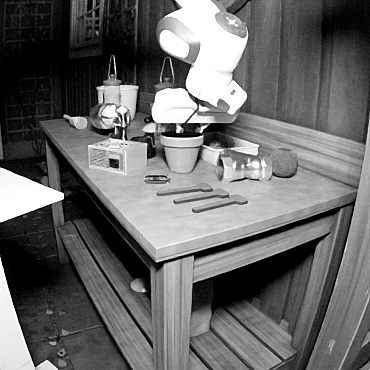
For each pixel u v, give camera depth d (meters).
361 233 0.393
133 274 1.445
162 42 0.653
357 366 0.549
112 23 2.101
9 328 0.732
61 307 1.550
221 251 0.663
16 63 3.634
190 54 0.634
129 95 1.619
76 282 1.763
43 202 0.634
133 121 1.657
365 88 0.788
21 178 0.750
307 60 0.936
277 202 0.738
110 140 0.971
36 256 1.969
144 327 1.130
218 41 0.594
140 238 0.593
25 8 3.461
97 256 1.561
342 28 0.806
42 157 4.075
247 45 1.160
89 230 1.802
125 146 0.906
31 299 1.580
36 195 0.657
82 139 1.265
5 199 0.629
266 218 0.660
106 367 1.220
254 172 0.841
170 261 0.581
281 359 1.000
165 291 0.597
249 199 0.751
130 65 2.057
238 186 0.828
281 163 0.868
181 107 0.753
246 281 1.354
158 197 0.746
